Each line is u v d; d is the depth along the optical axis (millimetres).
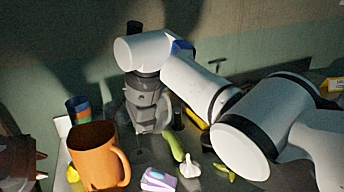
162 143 716
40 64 676
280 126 204
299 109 219
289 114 213
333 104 219
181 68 318
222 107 271
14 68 652
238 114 218
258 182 223
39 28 637
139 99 435
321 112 199
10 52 632
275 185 200
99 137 554
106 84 791
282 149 202
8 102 683
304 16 1061
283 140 202
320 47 1212
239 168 228
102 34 715
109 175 482
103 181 479
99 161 450
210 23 863
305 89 233
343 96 859
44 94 718
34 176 404
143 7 733
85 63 730
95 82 771
